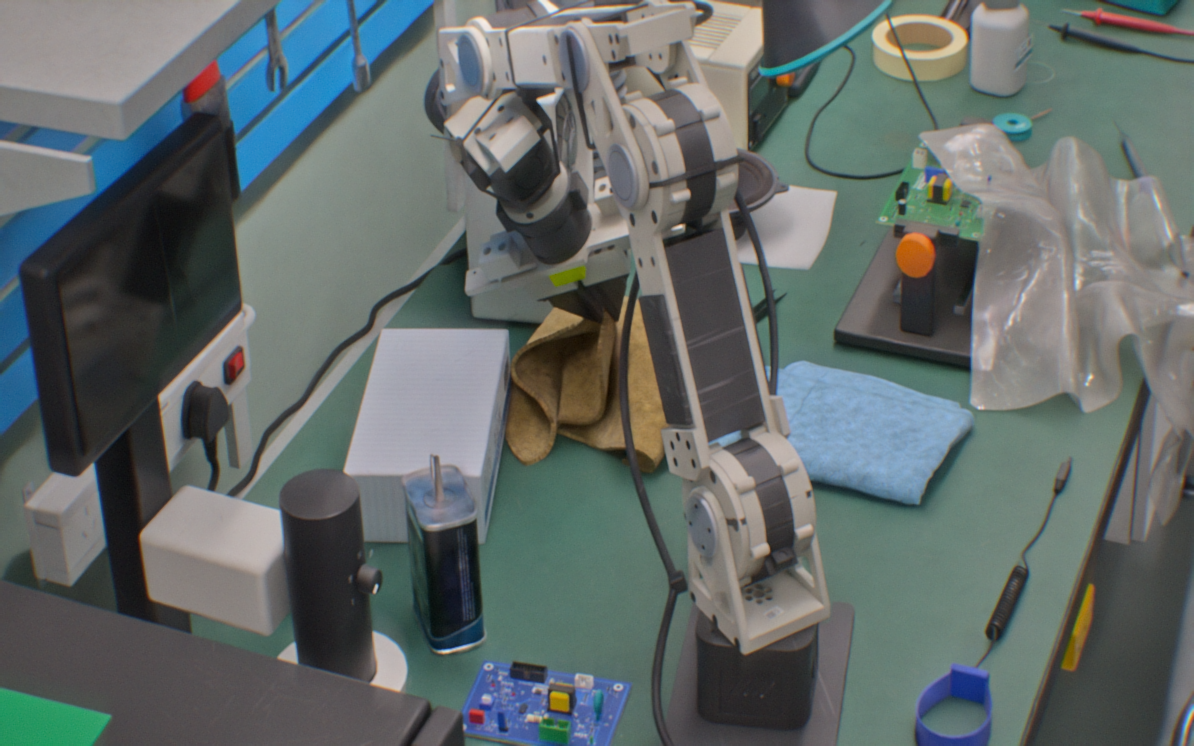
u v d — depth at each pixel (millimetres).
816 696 1736
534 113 1878
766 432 1689
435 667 1801
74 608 1290
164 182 1440
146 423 1504
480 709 1754
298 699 1220
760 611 1692
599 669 1791
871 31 2688
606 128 1654
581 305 2013
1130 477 2819
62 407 1384
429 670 1799
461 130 1893
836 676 1753
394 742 1189
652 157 1615
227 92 1906
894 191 2167
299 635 1492
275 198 2120
